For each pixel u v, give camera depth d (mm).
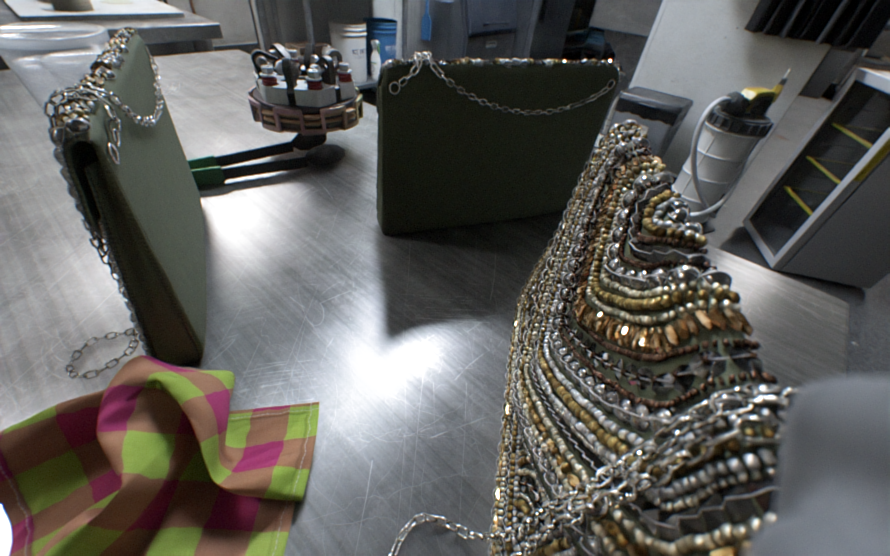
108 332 299
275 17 2696
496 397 281
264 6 2675
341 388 277
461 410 271
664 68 2138
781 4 1674
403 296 355
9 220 396
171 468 202
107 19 1018
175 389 209
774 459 75
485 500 227
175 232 273
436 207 415
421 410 269
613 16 2211
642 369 120
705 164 1937
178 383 213
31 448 207
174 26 1034
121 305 321
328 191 493
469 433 259
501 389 287
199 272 315
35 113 610
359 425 257
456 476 237
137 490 182
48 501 208
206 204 448
